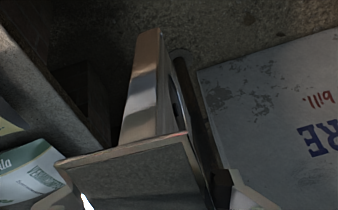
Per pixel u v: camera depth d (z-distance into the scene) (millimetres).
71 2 1137
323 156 1103
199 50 1424
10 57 700
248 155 1176
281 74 1368
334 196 1015
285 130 1200
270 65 1415
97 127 1194
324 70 1324
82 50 1306
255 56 1471
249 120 1267
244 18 1337
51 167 926
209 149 1093
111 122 1697
